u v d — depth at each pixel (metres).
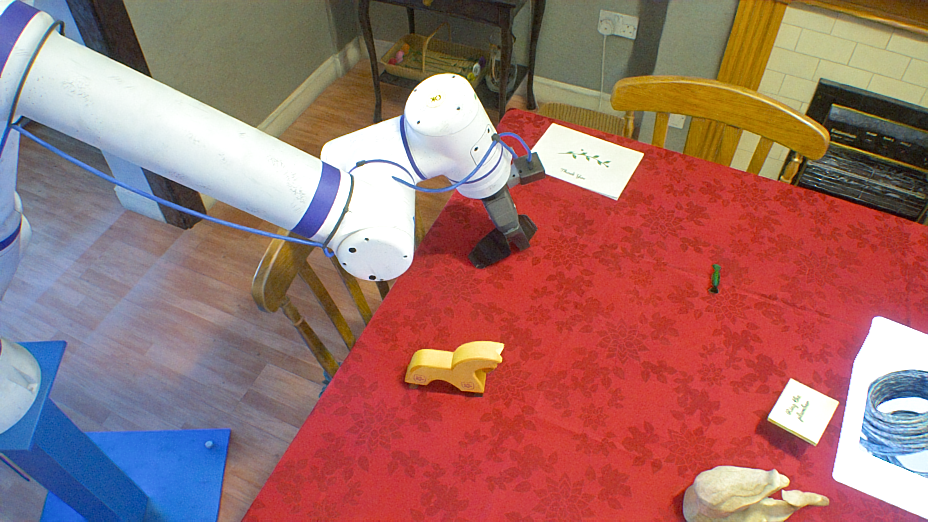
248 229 0.779
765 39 1.764
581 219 1.276
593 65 2.543
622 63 2.483
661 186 1.335
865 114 1.785
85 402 1.860
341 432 0.994
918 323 1.104
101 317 2.060
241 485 1.702
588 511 0.910
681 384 1.039
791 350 1.075
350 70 2.929
